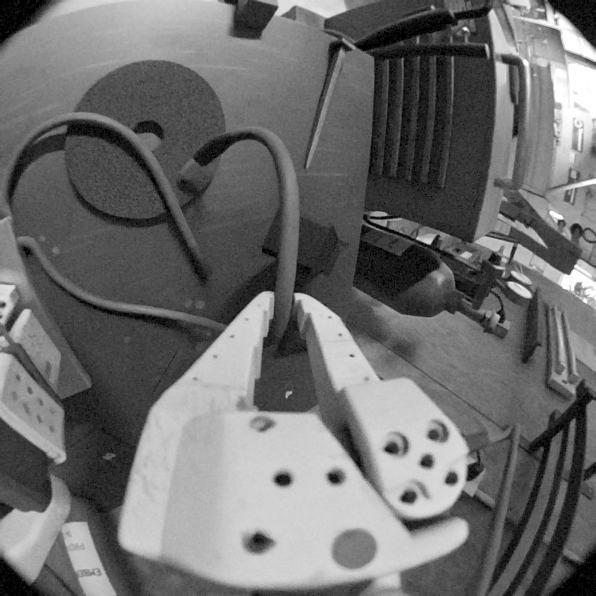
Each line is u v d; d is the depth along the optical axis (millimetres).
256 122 156
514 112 1361
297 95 160
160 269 167
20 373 52
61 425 66
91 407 165
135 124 101
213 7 76
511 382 509
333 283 316
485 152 223
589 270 2232
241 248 206
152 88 94
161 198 138
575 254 602
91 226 118
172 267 173
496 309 841
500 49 131
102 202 113
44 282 106
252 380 71
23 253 85
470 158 246
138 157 114
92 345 150
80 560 83
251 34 106
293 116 170
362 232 589
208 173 151
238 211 187
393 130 322
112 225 128
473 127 219
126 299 158
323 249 141
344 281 330
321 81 163
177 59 93
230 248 199
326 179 227
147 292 168
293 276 92
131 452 216
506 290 321
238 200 182
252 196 188
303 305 93
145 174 123
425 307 479
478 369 569
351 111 200
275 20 105
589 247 2352
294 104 164
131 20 53
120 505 242
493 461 332
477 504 263
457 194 286
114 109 87
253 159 172
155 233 152
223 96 129
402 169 344
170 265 171
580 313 818
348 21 248
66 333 131
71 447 155
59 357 97
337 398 52
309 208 232
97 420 174
